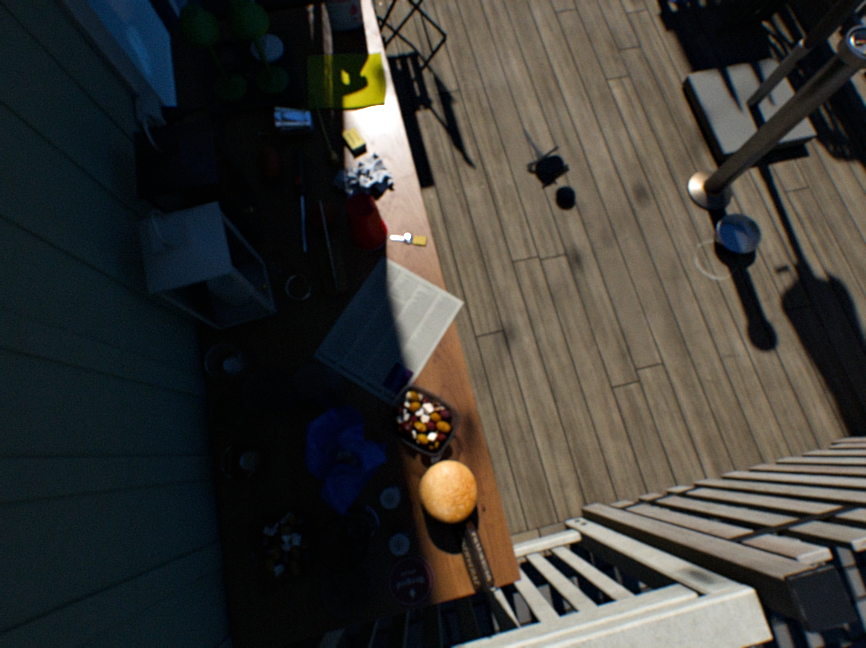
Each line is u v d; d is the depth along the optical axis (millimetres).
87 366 607
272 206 1049
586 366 1879
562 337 1911
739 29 2370
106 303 685
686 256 2020
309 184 1066
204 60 1139
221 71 1053
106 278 699
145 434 708
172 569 692
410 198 1060
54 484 512
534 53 2306
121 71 865
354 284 1001
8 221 536
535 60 2294
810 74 2300
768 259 2022
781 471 1551
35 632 450
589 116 2209
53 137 642
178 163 761
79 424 576
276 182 1050
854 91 2276
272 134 1101
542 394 1846
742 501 1277
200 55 1160
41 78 652
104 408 629
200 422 895
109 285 702
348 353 959
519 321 1926
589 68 2287
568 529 1680
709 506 1306
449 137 2164
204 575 779
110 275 705
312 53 1167
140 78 951
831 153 2176
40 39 662
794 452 1801
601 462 1778
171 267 719
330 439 883
